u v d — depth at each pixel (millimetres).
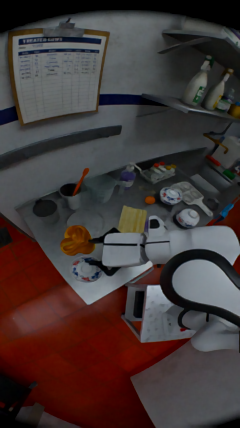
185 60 211
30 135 322
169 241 285
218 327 340
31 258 1318
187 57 195
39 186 544
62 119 331
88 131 417
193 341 339
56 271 1304
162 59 203
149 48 149
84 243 578
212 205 855
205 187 1199
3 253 1279
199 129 764
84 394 599
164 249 286
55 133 367
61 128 361
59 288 1230
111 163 684
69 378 720
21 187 485
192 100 327
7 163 347
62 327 1043
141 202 773
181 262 179
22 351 805
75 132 399
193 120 639
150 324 627
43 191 585
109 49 136
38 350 856
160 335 598
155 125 562
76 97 263
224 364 483
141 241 335
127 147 628
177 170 966
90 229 659
